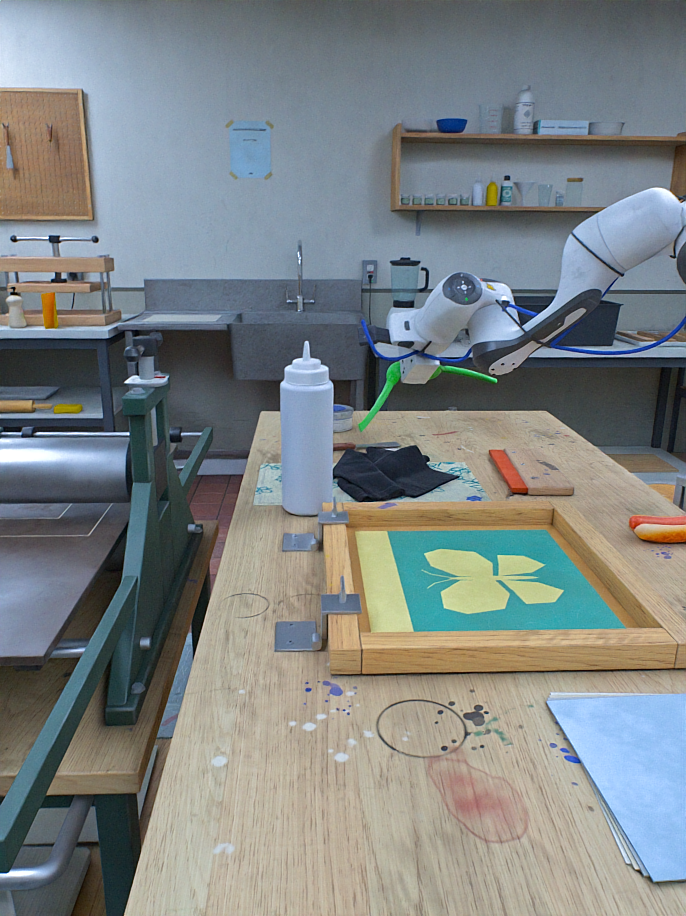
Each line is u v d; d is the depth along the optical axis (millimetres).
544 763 617
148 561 1016
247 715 676
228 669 747
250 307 3722
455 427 1713
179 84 3483
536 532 1090
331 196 3656
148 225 3658
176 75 3472
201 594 1525
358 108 3546
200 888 496
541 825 552
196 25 3415
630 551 1038
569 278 1240
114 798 848
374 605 870
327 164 3612
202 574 1311
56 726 671
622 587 871
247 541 1062
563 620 839
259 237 3697
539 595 897
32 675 993
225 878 504
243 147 3573
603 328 3295
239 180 3616
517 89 3552
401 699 701
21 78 3448
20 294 3727
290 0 3402
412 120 3389
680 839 533
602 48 3516
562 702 690
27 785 599
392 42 3470
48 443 1077
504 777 600
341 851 527
